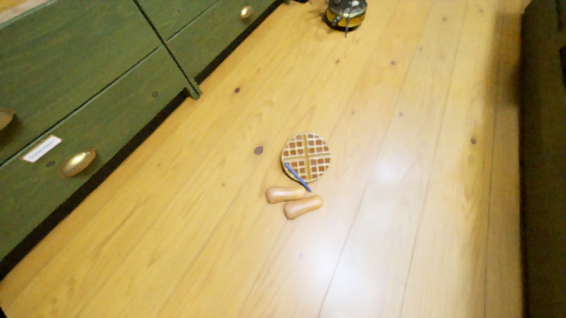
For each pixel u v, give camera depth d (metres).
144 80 0.711
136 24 0.624
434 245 0.653
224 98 0.967
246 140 0.854
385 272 0.619
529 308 0.576
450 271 0.618
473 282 0.605
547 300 0.531
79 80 0.559
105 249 0.663
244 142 0.850
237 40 1.128
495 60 1.064
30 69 0.479
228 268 0.631
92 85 0.588
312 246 0.658
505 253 0.640
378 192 0.740
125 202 0.735
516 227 0.676
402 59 1.079
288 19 1.271
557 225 0.569
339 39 1.167
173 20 0.718
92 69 0.574
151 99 0.761
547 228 0.601
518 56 1.074
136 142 0.832
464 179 0.757
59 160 0.591
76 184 0.653
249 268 0.630
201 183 0.766
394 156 0.808
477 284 0.603
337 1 1.090
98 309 0.590
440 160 0.796
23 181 0.545
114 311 0.586
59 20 0.488
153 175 0.784
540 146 0.733
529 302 0.567
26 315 0.584
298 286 0.606
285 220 0.698
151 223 0.699
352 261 0.635
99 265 0.642
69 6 0.493
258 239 0.670
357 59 1.084
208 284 0.612
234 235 0.677
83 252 0.660
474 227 0.677
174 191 0.752
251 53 1.120
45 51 0.488
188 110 0.936
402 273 0.617
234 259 0.643
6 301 0.599
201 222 0.698
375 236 0.669
